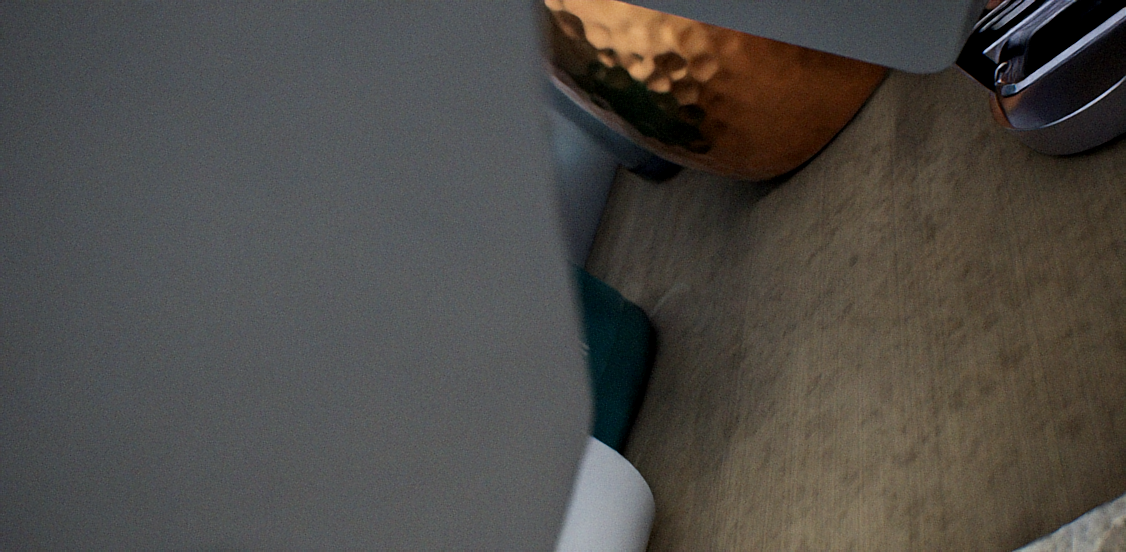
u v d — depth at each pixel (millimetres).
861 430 180
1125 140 158
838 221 238
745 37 245
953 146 208
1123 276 142
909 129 232
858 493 170
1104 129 157
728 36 245
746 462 212
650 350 302
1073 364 141
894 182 223
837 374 198
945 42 86
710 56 248
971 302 172
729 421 230
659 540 229
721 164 278
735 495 208
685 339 287
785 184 284
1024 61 172
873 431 176
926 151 218
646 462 262
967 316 170
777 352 228
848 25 91
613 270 407
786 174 288
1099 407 132
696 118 261
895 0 84
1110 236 149
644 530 220
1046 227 165
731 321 263
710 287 292
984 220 182
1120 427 127
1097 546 106
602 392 282
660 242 367
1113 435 127
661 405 275
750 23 99
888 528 158
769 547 186
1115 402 130
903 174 222
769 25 97
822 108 258
